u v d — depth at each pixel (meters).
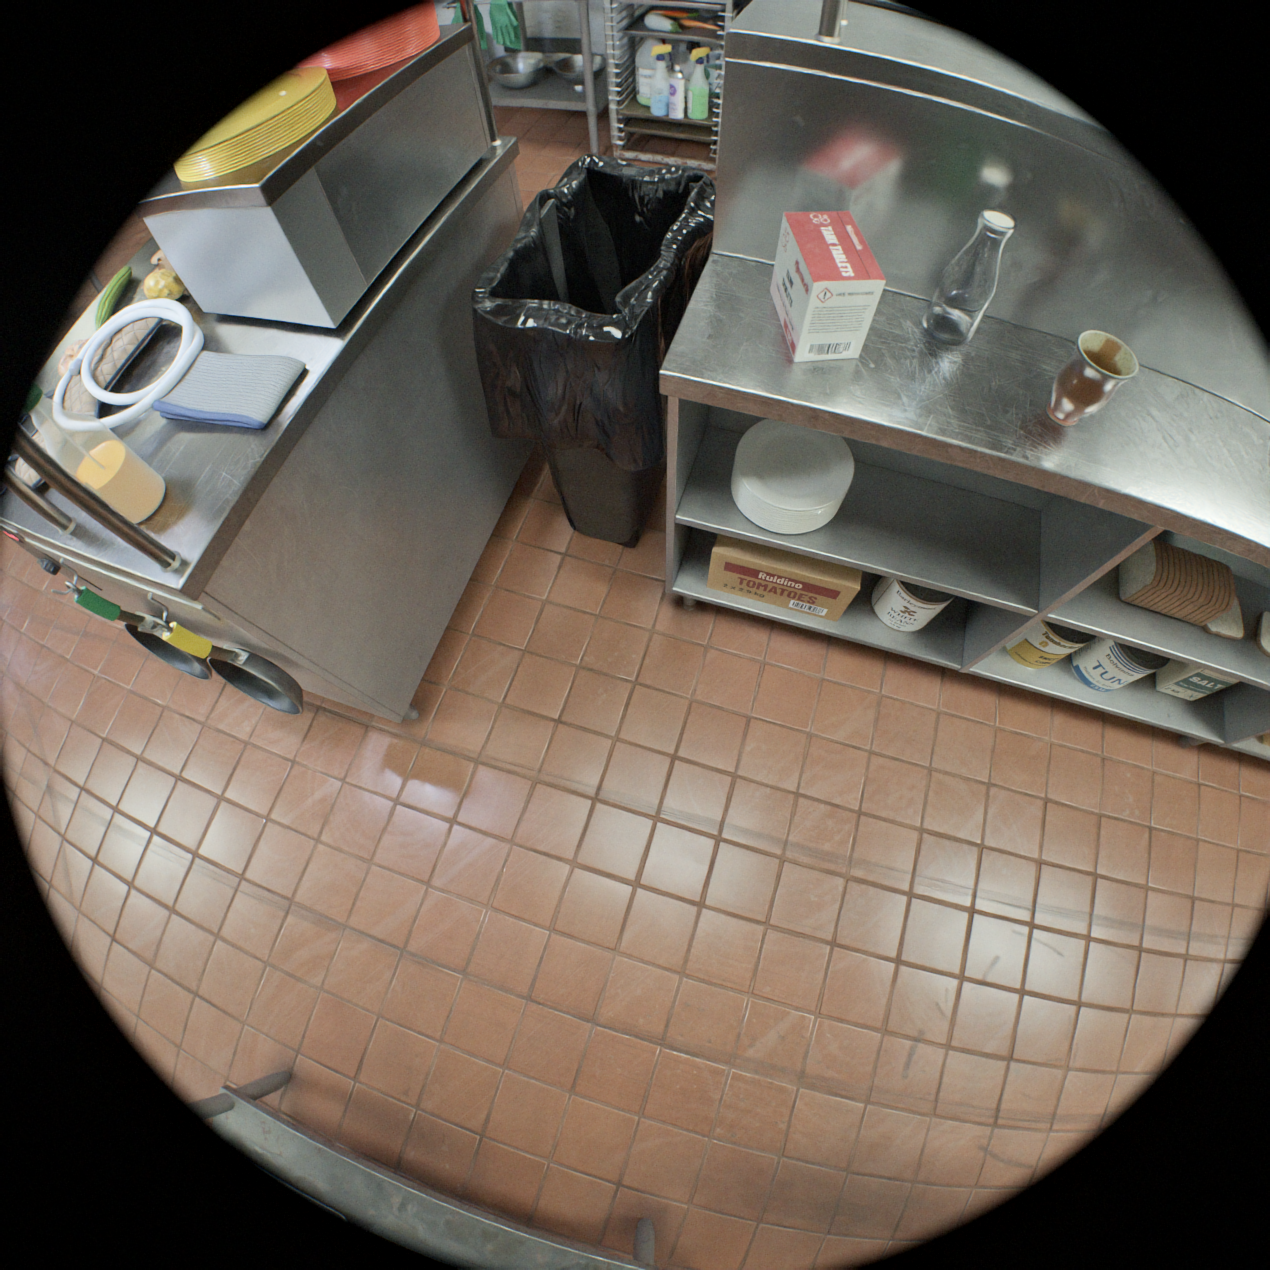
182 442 0.784
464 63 0.881
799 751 1.502
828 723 1.530
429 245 0.965
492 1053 1.234
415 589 1.288
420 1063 1.222
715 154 2.600
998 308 0.837
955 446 0.759
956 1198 1.080
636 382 1.029
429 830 1.429
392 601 1.212
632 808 1.449
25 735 1.510
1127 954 1.284
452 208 0.991
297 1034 1.237
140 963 1.278
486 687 1.575
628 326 0.947
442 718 1.541
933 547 1.149
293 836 1.420
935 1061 1.214
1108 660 1.273
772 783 1.471
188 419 0.796
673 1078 1.215
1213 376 0.781
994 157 0.647
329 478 0.926
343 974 1.295
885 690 1.564
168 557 0.689
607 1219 1.094
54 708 1.548
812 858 1.401
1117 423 0.772
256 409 0.782
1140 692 1.370
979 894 1.357
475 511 1.462
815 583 1.311
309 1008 1.262
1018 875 1.372
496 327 0.988
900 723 1.527
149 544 0.656
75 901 1.326
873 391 0.788
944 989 1.276
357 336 0.874
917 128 0.650
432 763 1.495
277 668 1.027
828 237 0.726
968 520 1.174
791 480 1.108
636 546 1.743
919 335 0.833
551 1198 1.111
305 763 1.493
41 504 0.669
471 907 1.361
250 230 0.698
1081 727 1.515
